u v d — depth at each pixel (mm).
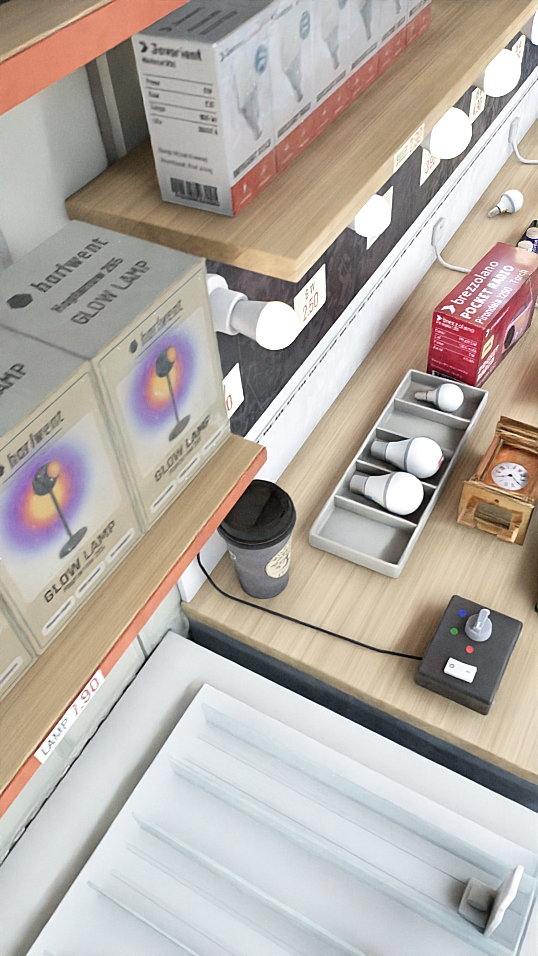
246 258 519
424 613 963
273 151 556
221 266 773
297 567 1022
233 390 889
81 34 288
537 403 1195
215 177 521
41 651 473
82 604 494
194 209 550
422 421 1180
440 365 1206
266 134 539
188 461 546
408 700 889
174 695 934
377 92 659
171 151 524
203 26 473
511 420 1062
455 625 909
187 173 530
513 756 838
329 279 1031
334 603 981
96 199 569
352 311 1162
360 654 932
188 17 485
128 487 491
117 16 300
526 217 1546
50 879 806
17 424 383
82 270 470
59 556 453
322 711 908
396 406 1195
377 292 1234
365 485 1063
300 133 584
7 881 807
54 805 856
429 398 1187
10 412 389
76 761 888
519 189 1619
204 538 538
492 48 714
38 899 794
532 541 1024
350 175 567
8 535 406
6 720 448
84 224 506
